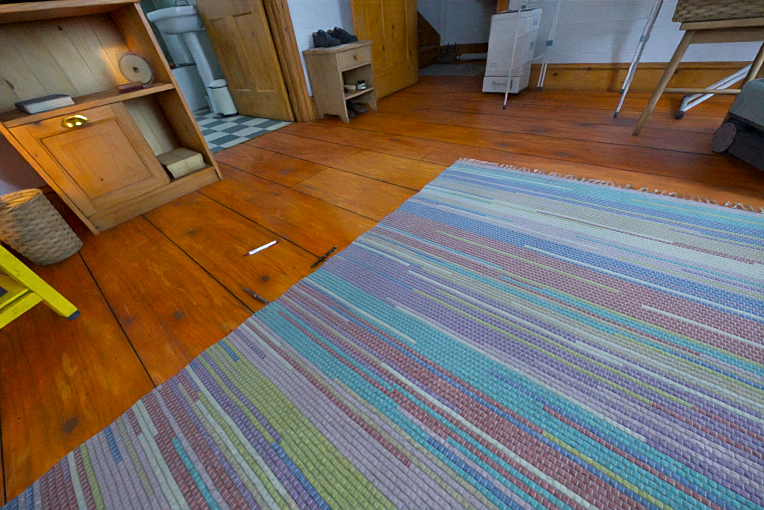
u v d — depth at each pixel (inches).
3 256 30.54
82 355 32.30
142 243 48.96
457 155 60.91
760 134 43.01
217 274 40.36
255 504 20.25
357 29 87.53
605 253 34.41
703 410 21.35
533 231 39.05
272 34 89.41
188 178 60.76
